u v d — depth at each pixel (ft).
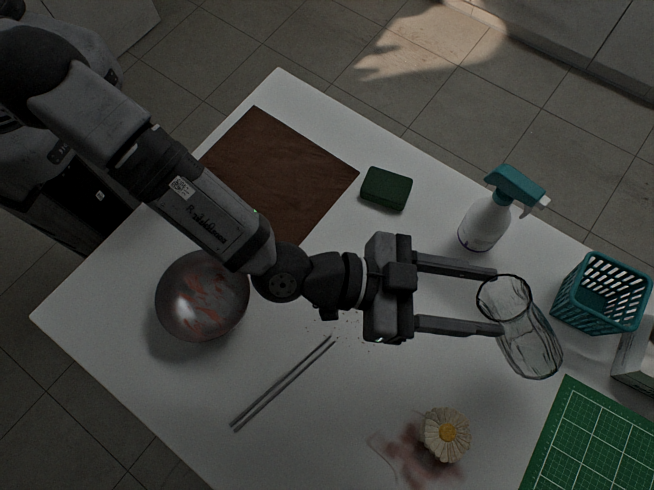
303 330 2.728
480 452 2.449
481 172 5.849
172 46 6.838
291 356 2.672
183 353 2.701
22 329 5.279
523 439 2.466
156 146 1.380
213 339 2.497
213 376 2.645
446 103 6.276
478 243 2.699
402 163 3.142
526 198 2.187
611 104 6.169
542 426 2.487
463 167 5.886
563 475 2.389
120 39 6.599
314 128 3.277
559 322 2.694
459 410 2.530
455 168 5.884
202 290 2.821
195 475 4.642
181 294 2.776
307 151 3.202
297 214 3.018
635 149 5.895
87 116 1.338
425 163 3.135
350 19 6.923
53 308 2.835
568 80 6.346
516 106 6.215
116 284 2.880
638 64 5.649
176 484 4.618
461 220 2.964
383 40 6.743
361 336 2.702
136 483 4.635
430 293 2.787
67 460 4.740
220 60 6.706
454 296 2.775
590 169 5.809
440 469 2.425
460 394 2.562
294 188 3.093
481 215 2.523
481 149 5.978
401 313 1.683
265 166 3.167
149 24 6.857
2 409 4.955
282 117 3.323
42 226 3.349
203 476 2.452
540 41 6.451
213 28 6.948
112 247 2.977
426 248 2.899
